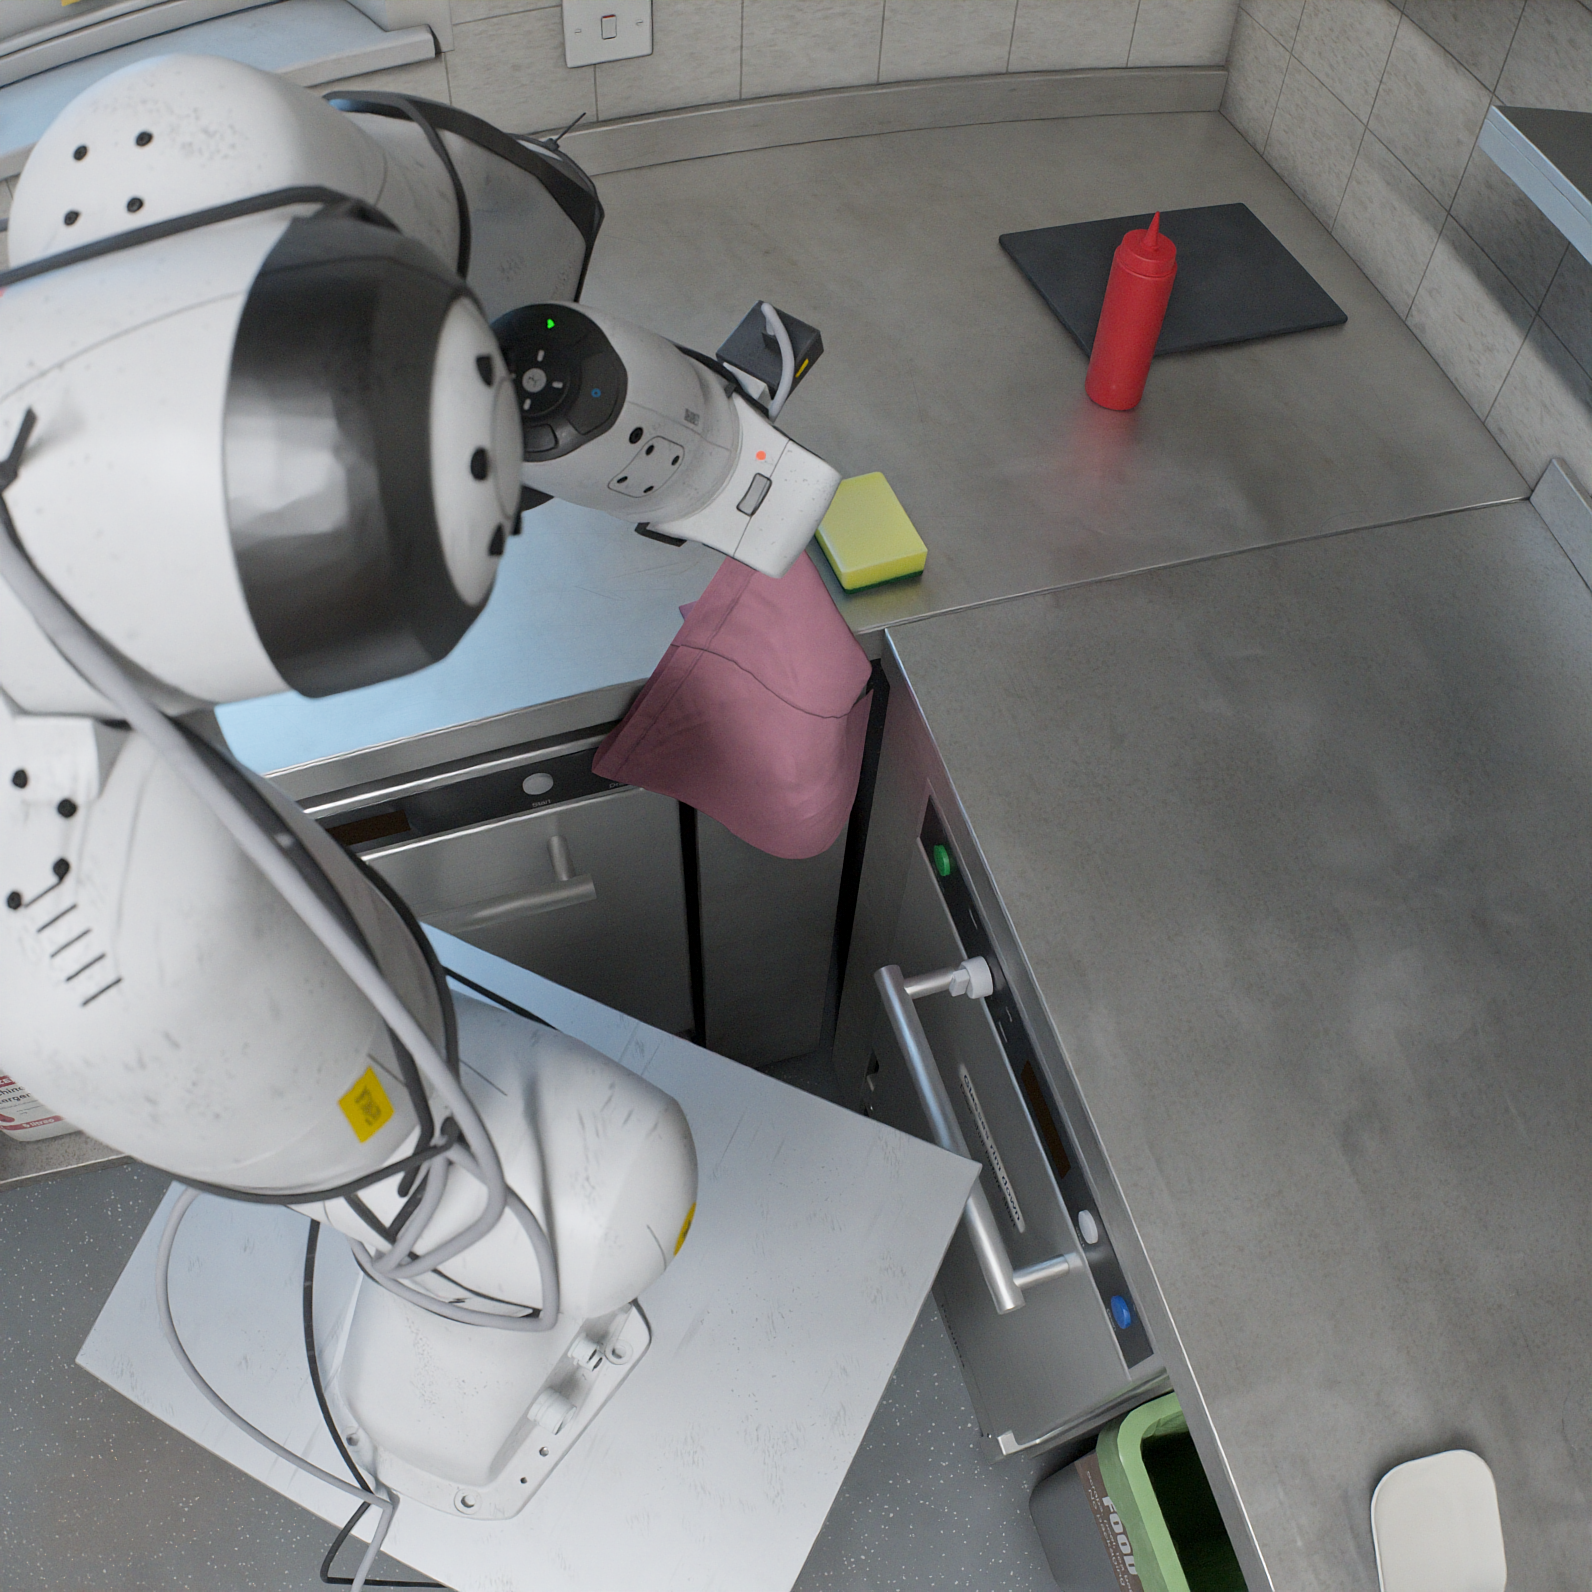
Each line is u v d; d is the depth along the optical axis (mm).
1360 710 1072
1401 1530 760
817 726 1084
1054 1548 1482
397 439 259
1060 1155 990
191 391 249
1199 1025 935
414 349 262
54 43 1135
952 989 1063
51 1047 284
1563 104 988
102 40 1158
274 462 251
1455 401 1270
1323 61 1291
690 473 668
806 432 1191
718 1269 863
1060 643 1089
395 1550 760
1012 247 1323
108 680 262
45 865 281
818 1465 803
